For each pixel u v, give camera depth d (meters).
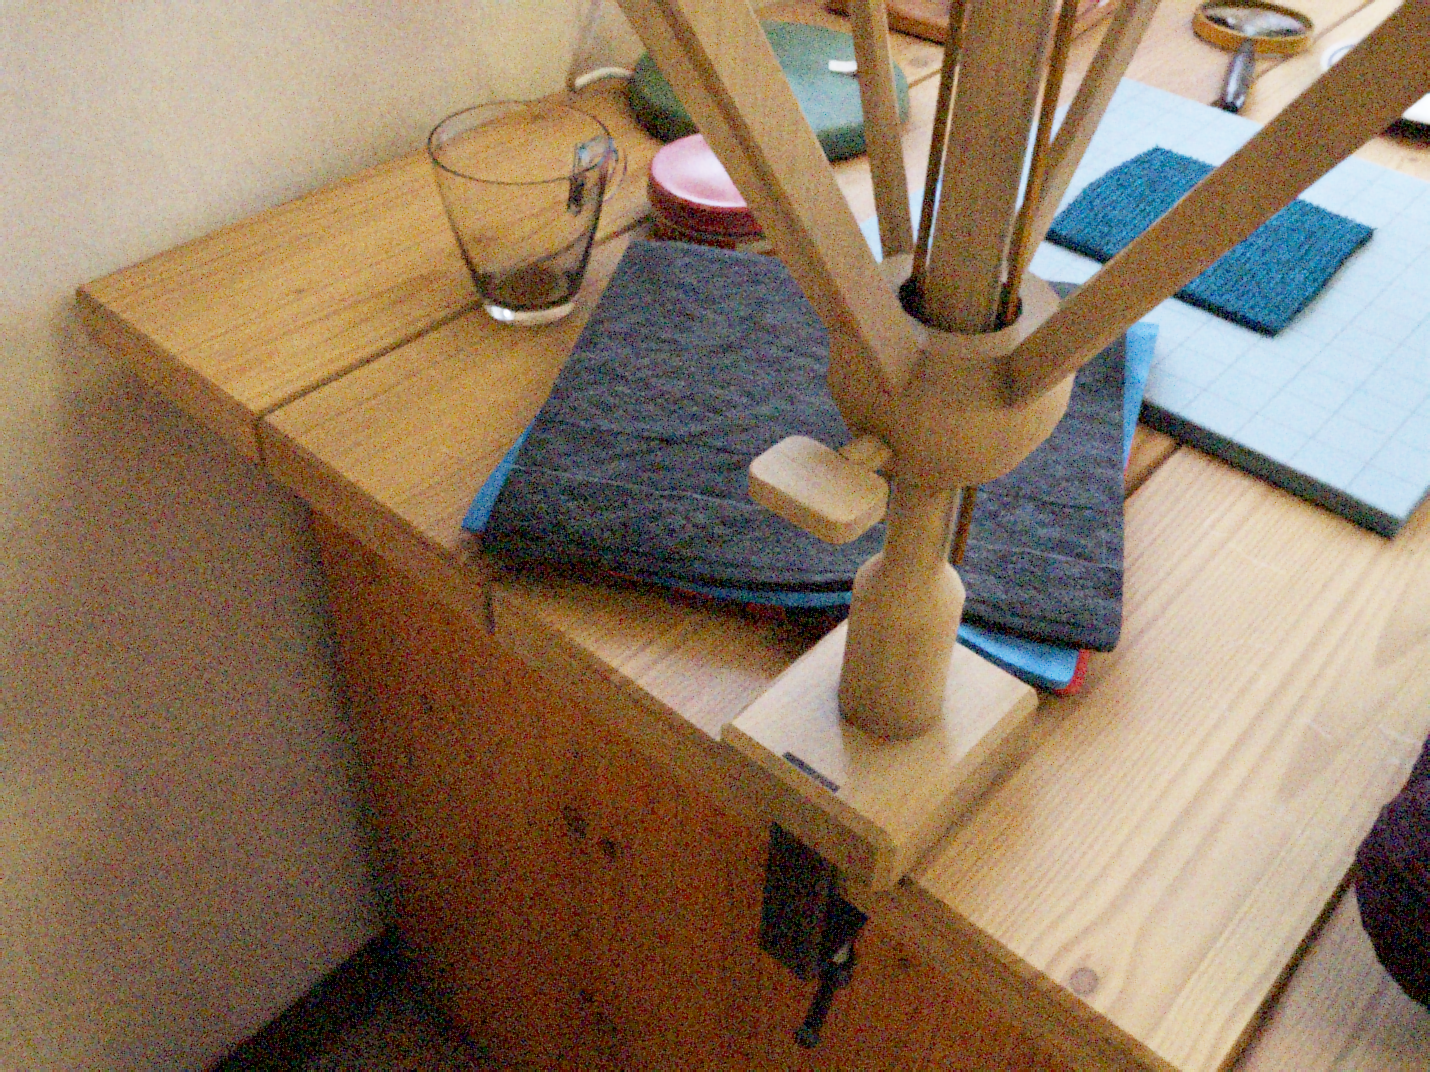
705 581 0.510
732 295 0.647
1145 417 0.623
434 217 0.738
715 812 0.687
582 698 0.525
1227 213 0.251
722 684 0.499
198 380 0.627
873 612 0.414
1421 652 0.524
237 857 1.008
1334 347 0.654
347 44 0.756
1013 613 0.496
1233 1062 0.401
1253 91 0.894
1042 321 0.350
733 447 0.562
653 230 0.736
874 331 0.316
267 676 0.942
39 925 0.890
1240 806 0.467
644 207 0.754
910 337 0.331
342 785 1.062
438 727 0.872
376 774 0.991
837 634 0.478
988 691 0.461
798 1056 0.756
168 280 0.684
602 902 0.833
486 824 0.897
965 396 0.339
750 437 0.567
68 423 0.735
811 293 0.357
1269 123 0.236
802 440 0.353
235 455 0.831
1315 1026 0.408
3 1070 0.927
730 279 0.657
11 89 0.632
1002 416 0.343
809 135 0.260
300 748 1.004
